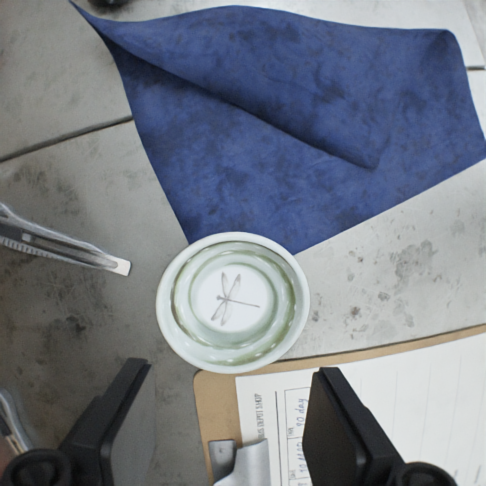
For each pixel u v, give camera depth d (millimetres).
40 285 213
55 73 204
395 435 218
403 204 212
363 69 182
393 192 210
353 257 214
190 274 193
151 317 215
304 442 84
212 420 217
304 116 196
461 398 218
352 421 58
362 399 216
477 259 215
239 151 207
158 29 180
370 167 207
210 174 208
